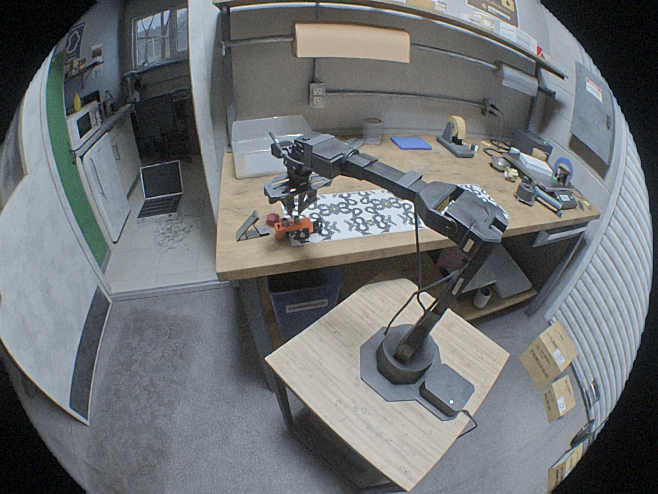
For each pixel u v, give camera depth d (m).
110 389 1.206
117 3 1.612
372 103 1.225
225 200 0.889
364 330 0.751
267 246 0.739
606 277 1.026
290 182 0.619
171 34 2.595
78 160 1.449
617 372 0.740
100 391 1.179
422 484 0.954
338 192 0.926
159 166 2.366
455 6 0.889
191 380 1.334
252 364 1.431
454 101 1.255
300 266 0.722
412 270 1.559
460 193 0.422
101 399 1.145
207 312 1.654
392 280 0.877
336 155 0.467
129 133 2.356
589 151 1.062
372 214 0.844
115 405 1.143
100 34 1.678
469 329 0.743
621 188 0.809
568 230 0.996
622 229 0.858
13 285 0.643
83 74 1.693
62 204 1.154
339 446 0.928
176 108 3.159
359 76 1.125
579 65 0.731
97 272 1.538
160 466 0.954
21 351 0.600
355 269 1.563
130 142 2.399
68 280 1.155
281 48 0.977
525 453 0.943
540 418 1.081
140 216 2.278
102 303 1.501
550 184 0.978
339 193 0.920
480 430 1.121
